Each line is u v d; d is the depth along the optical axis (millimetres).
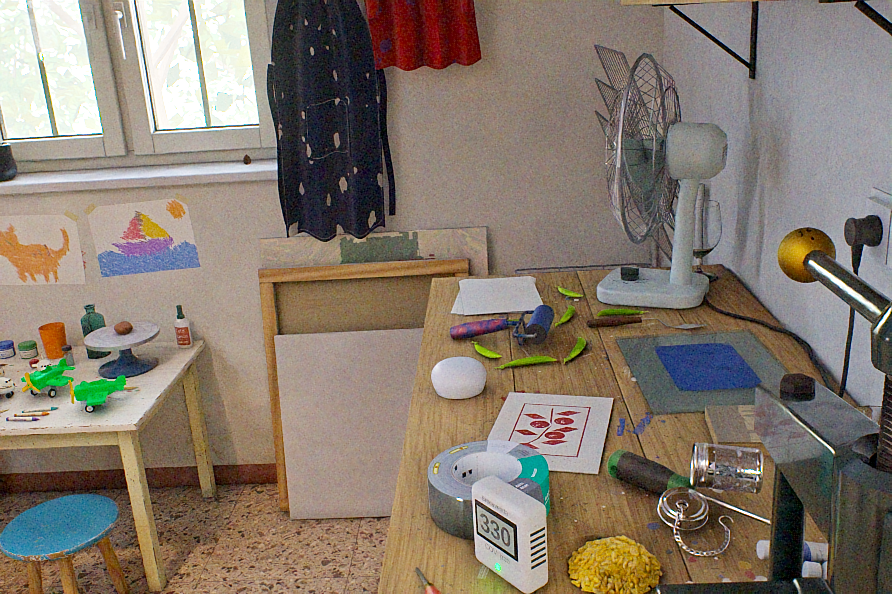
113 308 2591
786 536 677
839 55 1175
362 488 2517
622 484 995
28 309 2601
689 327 1443
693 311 1526
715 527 903
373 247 2470
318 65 2282
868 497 468
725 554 858
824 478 540
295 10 2265
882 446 482
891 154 1039
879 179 1074
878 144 1072
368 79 2309
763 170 1522
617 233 2469
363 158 2363
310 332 2517
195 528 2535
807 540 871
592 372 1302
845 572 494
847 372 1099
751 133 1581
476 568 862
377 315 2500
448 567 866
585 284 1710
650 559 837
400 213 2471
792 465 598
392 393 2468
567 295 1634
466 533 906
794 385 639
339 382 2470
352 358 2457
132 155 2622
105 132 2580
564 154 2404
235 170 2447
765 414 654
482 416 1183
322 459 2508
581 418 1154
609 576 815
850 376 1191
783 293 1449
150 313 2592
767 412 648
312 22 2244
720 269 1750
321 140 2332
